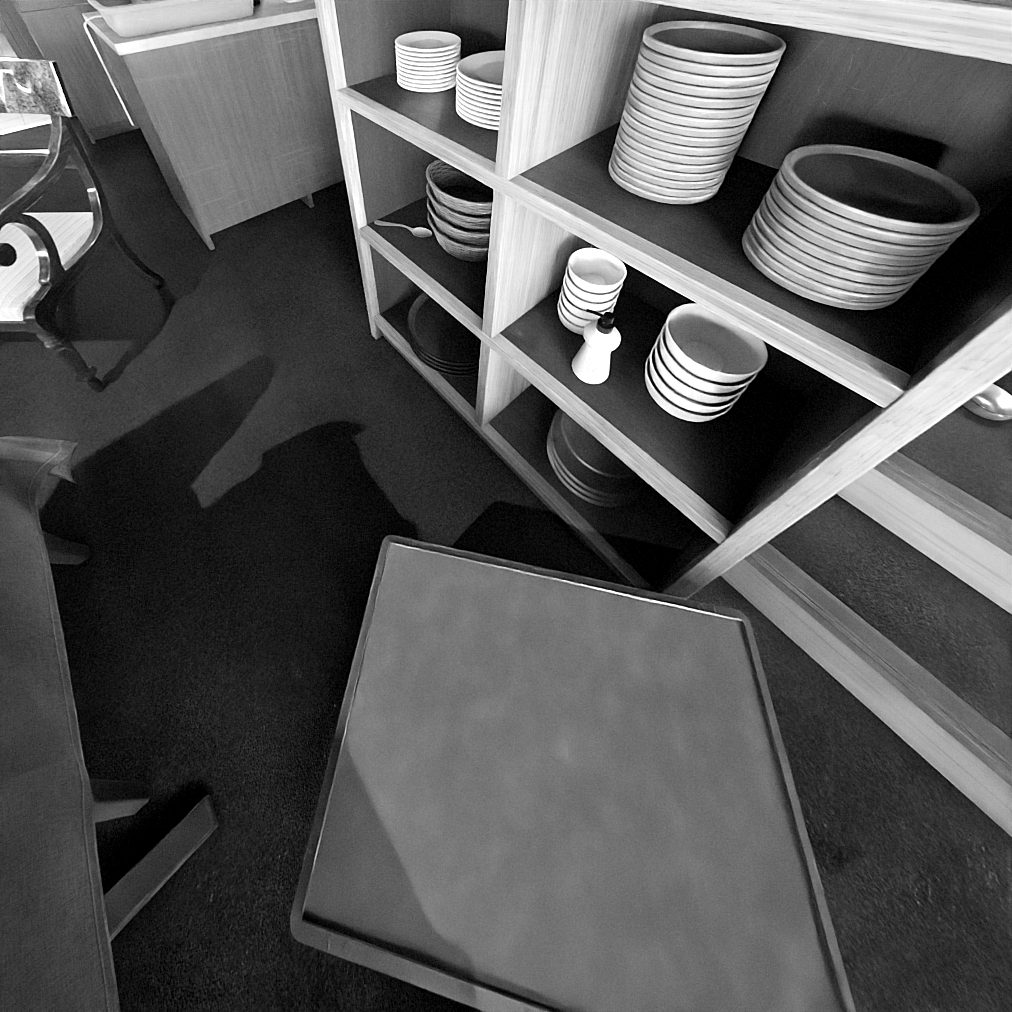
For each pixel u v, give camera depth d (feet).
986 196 1.870
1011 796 2.463
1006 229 1.540
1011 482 2.965
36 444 2.044
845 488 3.383
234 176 6.395
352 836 1.763
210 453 4.345
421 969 1.546
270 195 6.928
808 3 1.162
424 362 4.572
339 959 2.306
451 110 3.071
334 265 6.424
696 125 1.876
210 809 2.628
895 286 1.527
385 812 1.807
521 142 2.279
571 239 3.321
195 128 5.737
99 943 1.169
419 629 2.244
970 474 3.007
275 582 3.543
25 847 1.175
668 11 2.489
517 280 3.051
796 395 2.858
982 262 1.535
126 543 3.765
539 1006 1.493
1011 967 2.265
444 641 2.207
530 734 1.965
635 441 2.641
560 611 2.291
